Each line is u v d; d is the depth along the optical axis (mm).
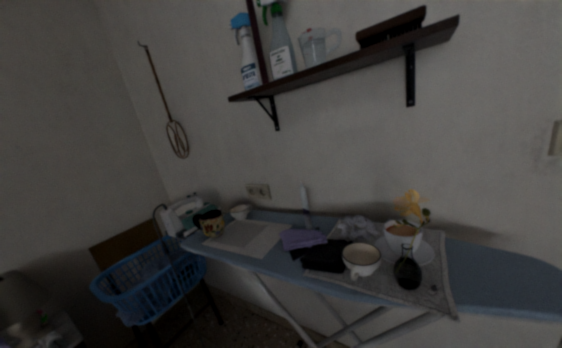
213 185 1223
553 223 516
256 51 655
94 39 1219
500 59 468
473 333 718
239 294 1534
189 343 1360
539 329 611
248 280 1394
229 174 1110
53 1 1082
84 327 1188
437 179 613
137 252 1267
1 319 808
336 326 1085
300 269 549
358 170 730
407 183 661
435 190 626
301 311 1201
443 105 547
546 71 440
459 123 543
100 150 1244
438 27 392
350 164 738
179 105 1129
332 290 465
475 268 443
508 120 494
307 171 843
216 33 841
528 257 442
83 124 1181
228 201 1200
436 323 778
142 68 1188
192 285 1198
